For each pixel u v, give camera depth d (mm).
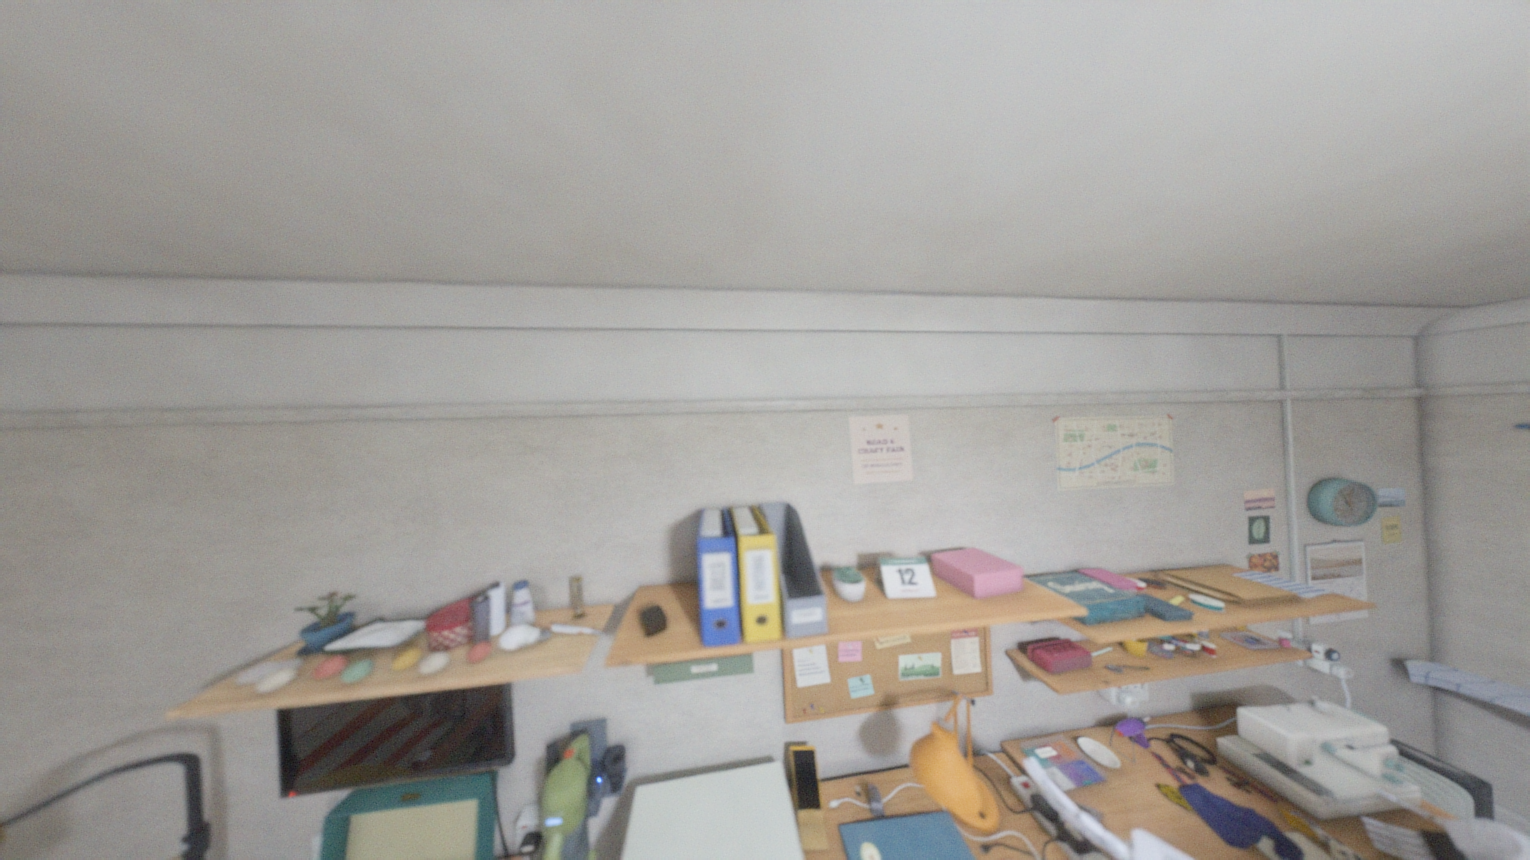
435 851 716
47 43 260
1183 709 1030
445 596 776
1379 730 796
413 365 772
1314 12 262
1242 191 473
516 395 799
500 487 793
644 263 632
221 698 553
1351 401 1123
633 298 767
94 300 666
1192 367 1043
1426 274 787
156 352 711
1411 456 1155
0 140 342
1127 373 1014
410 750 674
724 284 736
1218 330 1042
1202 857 690
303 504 742
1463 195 495
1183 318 995
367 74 289
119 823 697
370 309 736
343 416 742
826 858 704
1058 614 671
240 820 723
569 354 814
